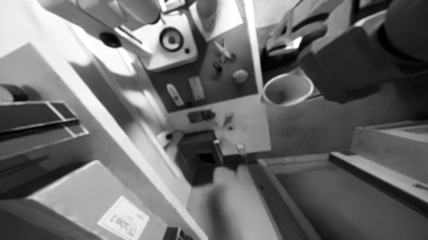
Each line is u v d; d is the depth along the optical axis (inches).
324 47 4.91
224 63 19.68
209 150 20.48
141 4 8.90
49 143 4.49
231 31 17.48
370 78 4.26
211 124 25.87
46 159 7.20
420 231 31.79
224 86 21.52
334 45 4.59
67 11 8.42
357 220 36.93
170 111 25.51
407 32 2.83
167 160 22.21
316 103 50.52
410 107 46.92
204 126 26.35
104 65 15.12
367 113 50.00
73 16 8.90
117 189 7.45
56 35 11.64
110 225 6.48
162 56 18.26
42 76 4.64
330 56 4.90
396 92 45.00
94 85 13.80
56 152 7.09
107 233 6.26
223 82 21.20
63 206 5.13
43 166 8.10
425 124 43.27
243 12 16.29
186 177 29.29
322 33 29.93
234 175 30.63
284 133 59.50
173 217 9.60
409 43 2.90
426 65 3.57
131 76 20.85
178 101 23.20
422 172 37.92
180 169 27.59
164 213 9.44
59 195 5.12
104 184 6.86
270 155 67.56
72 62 12.28
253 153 68.37
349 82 4.85
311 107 51.59
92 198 6.15
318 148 61.40
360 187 46.31
